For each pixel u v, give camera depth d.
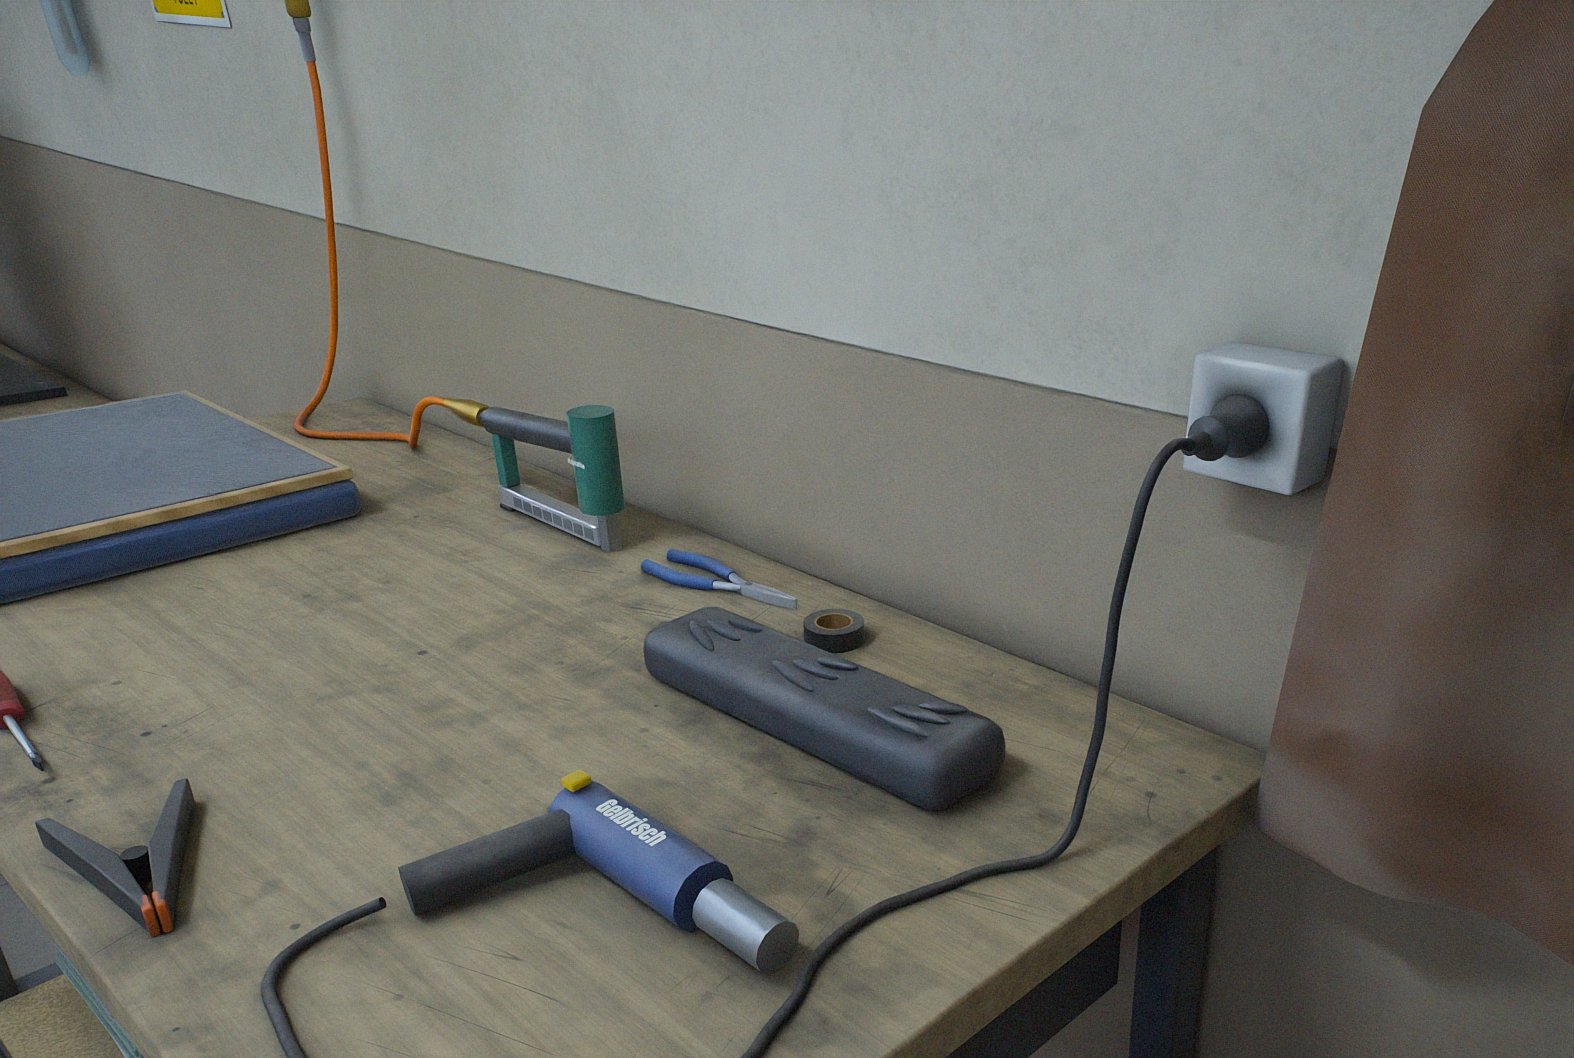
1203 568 0.993
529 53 1.384
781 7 1.112
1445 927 0.954
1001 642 1.175
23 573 1.284
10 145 2.679
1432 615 0.798
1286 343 0.887
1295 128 0.838
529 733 1.046
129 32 2.086
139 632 1.230
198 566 1.370
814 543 1.321
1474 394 0.741
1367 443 0.810
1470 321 0.737
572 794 0.880
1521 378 0.720
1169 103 0.892
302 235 1.920
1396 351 0.781
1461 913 0.941
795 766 0.992
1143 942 1.062
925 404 1.143
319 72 1.715
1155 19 0.881
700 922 0.790
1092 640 1.097
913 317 1.119
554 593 1.294
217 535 1.391
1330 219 0.840
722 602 1.267
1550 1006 0.920
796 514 1.326
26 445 1.542
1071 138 0.953
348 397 2.008
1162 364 0.959
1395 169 0.805
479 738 1.041
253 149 1.932
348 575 1.343
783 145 1.163
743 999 0.763
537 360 1.584
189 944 0.826
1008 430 1.085
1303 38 0.818
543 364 1.577
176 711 1.093
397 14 1.538
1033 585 1.123
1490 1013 0.954
